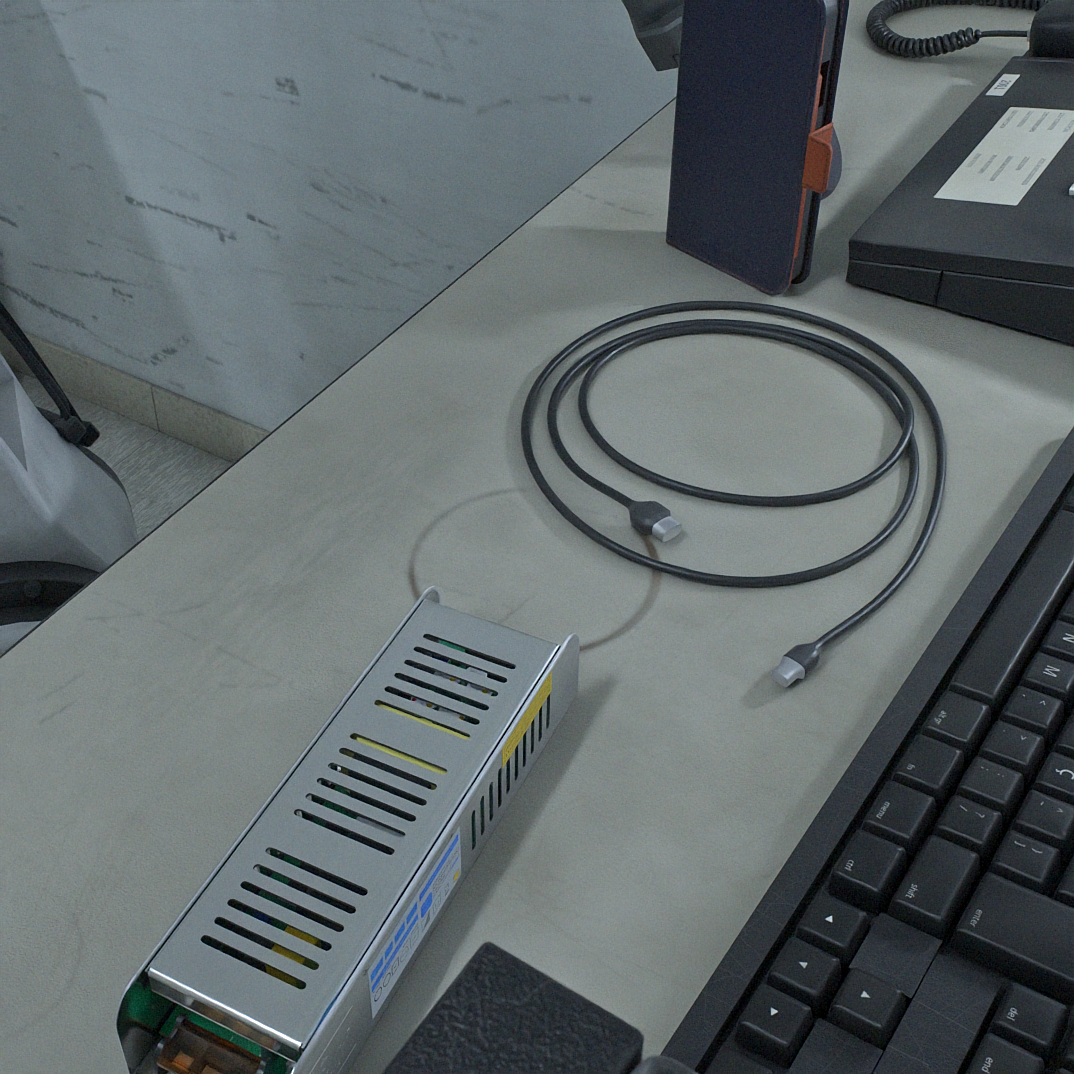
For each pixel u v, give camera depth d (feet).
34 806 1.757
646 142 2.936
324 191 5.048
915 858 1.530
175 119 5.293
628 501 2.065
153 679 1.903
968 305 2.386
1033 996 1.394
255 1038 1.404
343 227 5.087
